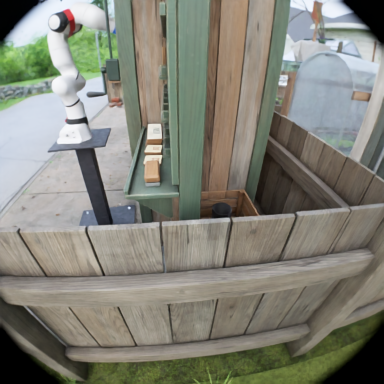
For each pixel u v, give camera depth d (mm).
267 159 1400
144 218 1282
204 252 477
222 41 813
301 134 1012
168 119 462
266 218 440
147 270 490
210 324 712
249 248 487
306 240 496
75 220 1781
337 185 789
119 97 5892
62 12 845
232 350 807
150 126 893
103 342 732
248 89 932
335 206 754
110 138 3464
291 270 504
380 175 1303
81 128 1219
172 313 631
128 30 748
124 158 2827
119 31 746
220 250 479
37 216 1803
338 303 665
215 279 485
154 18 742
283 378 870
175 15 331
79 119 1192
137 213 1880
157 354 748
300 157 1031
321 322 748
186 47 362
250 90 936
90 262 456
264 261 525
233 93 936
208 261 497
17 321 497
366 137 1393
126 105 908
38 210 1874
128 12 713
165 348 768
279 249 504
